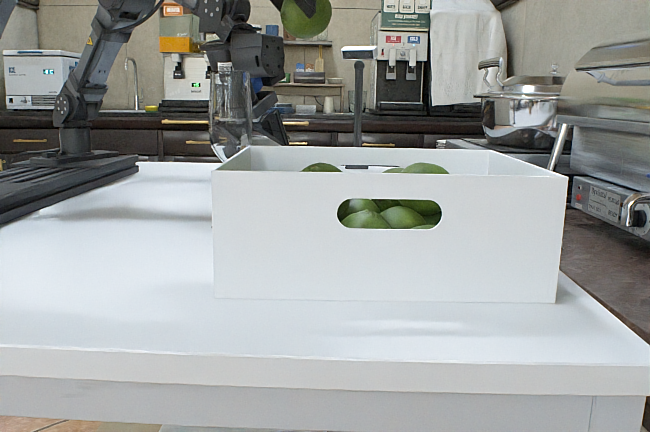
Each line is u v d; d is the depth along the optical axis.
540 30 2.671
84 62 1.093
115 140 3.080
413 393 0.433
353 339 0.450
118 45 1.087
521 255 0.525
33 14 3.560
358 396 0.435
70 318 0.479
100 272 0.603
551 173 0.542
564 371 0.415
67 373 0.428
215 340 0.443
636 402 0.429
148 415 0.444
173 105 3.061
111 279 0.581
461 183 0.511
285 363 0.420
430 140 3.112
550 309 0.520
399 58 3.088
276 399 0.437
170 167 1.448
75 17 3.611
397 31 3.059
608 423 0.434
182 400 0.440
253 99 0.961
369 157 0.755
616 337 0.459
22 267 0.613
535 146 1.541
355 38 3.673
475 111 3.081
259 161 0.755
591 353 0.430
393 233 0.520
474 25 2.986
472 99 3.084
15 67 3.088
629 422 0.433
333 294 0.532
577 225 1.207
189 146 3.095
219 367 0.422
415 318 0.495
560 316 0.503
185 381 0.426
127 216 0.875
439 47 3.008
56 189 0.977
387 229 0.520
